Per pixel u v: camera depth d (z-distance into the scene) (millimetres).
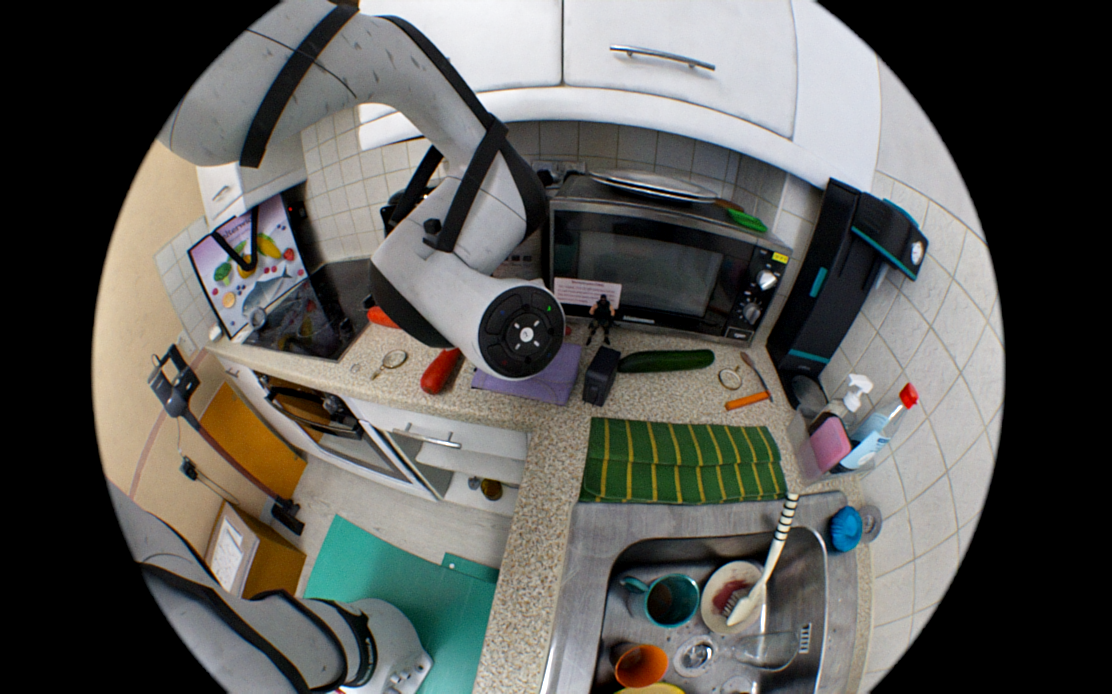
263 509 881
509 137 590
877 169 172
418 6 146
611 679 244
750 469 338
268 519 900
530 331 205
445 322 202
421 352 522
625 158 591
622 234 419
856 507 255
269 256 649
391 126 345
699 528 295
